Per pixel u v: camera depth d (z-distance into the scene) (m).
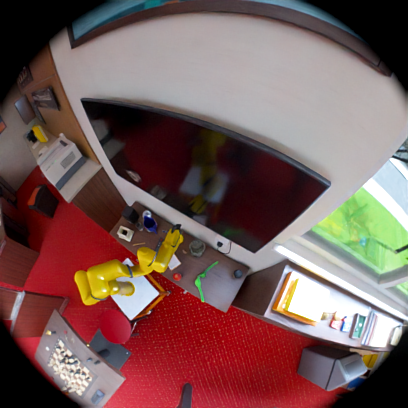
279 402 0.889
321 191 0.301
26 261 1.359
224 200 0.545
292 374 1.106
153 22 0.200
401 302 0.457
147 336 1.354
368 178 0.299
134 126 0.467
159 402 0.913
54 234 1.791
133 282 1.136
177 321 1.468
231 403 0.948
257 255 0.981
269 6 0.099
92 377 0.571
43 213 1.714
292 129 0.309
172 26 0.206
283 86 0.242
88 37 0.228
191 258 1.271
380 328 0.438
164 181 0.671
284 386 1.025
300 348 1.282
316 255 0.700
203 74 0.302
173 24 0.200
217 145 0.371
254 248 0.720
